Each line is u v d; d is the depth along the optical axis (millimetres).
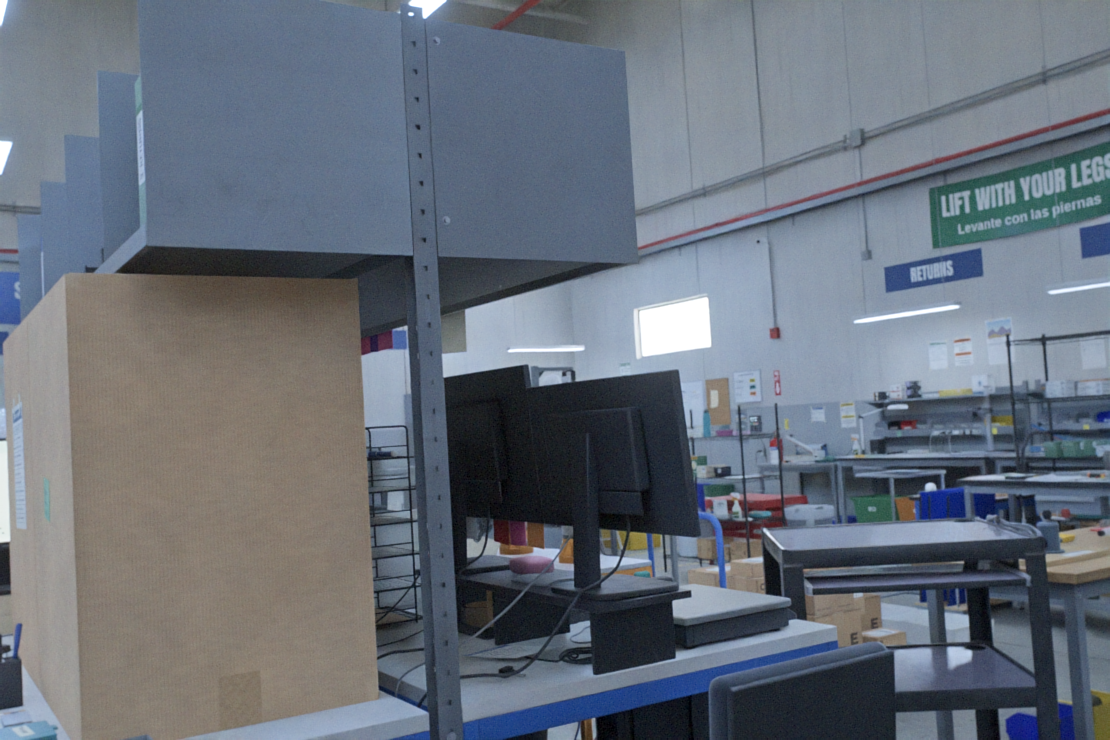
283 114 1774
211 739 1746
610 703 2028
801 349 12354
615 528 2146
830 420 11998
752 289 13031
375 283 2363
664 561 9902
